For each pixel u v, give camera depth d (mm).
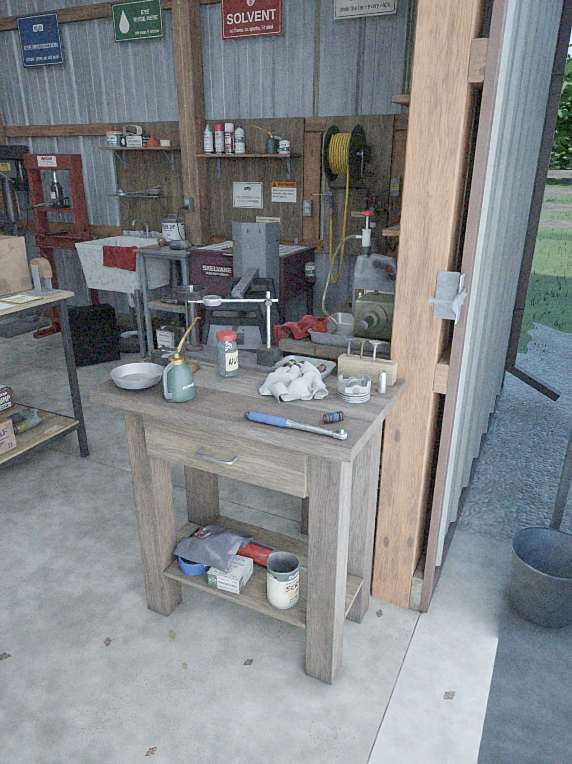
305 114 3783
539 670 1730
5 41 4674
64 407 3541
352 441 1301
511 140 1978
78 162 4375
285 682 1688
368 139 3603
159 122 4235
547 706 1616
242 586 1772
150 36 4041
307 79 3698
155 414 1505
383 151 3588
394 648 1806
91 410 3500
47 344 4732
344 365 1658
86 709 1604
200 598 2009
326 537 1488
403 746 1505
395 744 1510
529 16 1863
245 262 3129
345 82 3603
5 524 2411
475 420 2475
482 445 2989
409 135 1434
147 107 4298
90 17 4204
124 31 4118
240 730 1546
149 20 4002
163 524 1806
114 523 2419
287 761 1467
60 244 4648
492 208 1848
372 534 1828
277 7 3588
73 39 4378
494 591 2045
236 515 2476
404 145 3538
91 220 4935
